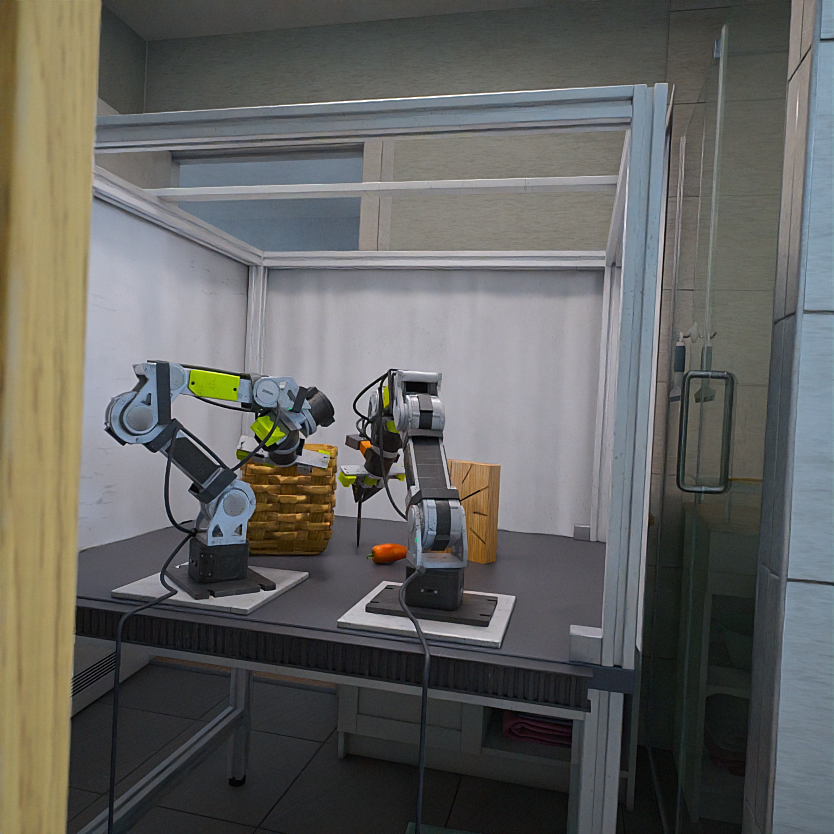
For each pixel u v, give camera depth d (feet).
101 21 7.958
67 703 0.595
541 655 2.828
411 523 3.292
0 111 0.518
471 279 5.825
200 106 8.576
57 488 0.570
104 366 4.380
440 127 2.897
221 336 5.791
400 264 5.808
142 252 4.705
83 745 6.724
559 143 7.520
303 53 8.239
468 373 5.833
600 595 3.823
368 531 5.392
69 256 0.569
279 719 7.481
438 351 5.909
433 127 2.901
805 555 2.480
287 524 4.343
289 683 8.421
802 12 2.628
